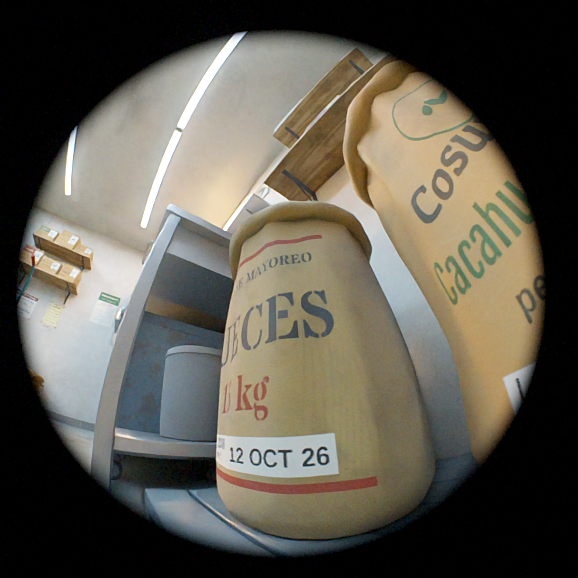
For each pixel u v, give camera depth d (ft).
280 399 0.643
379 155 0.800
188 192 7.723
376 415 0.575
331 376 0.677
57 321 5.834
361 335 0.756
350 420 0.575
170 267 2.199
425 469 0.499
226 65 4.157
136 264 9.467
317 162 3.161
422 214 0.571
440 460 0.933
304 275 0.957
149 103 4.676
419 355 1.462
